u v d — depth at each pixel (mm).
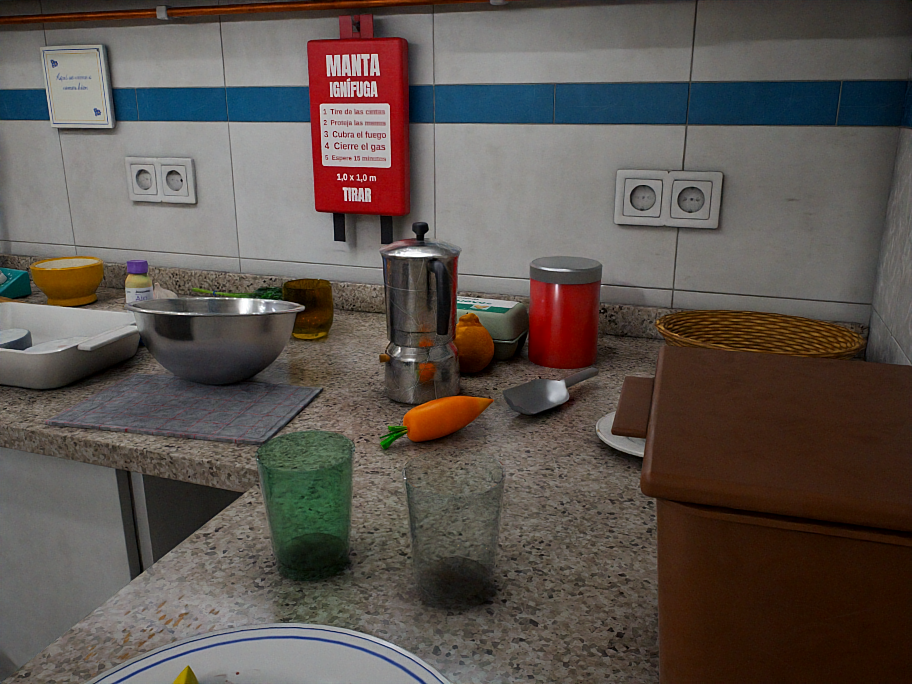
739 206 1132
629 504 706
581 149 1186
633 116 1148
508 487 738
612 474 764
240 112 1368
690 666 389
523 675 493
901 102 1029
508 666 501
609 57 1137
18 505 974
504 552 630
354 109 1241
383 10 1232
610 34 1128
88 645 521
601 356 1127
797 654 367
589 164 1188
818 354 910
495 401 954
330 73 1239
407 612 555
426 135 1264
